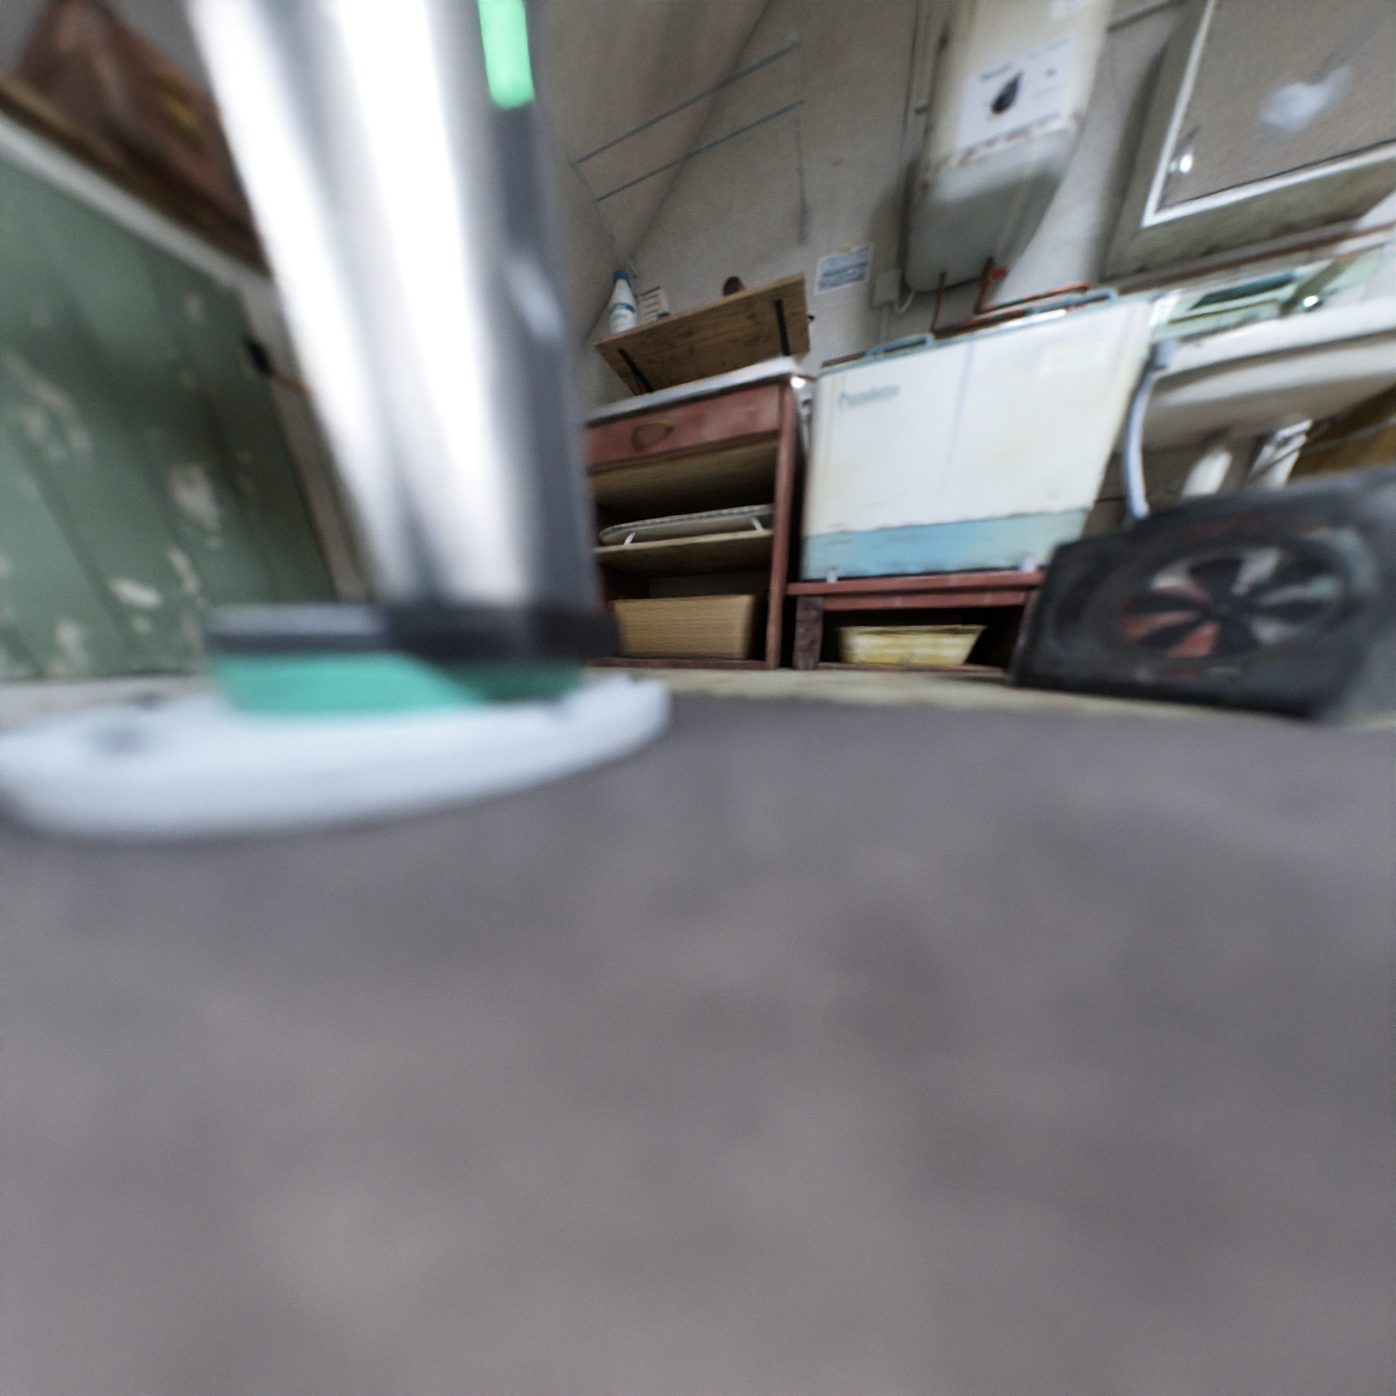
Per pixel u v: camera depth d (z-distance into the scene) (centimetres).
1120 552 50.2
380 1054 8.2
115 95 39.8
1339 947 10.8
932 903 12.7
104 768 16.9
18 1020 9.0
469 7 20.2
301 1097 7.4
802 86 97.8
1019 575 78.9
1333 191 73.4
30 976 10.2
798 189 104.3
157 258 45.6
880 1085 7.5
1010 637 86.7
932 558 85.2
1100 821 18.2
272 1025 8.8
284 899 13.1
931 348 74.0
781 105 100.1
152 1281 5.3
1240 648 48.2
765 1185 6.2
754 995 9.5
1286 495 37.2
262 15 16.9
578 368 139.4
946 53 74.4
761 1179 6.2
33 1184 6.2
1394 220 76.3
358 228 19.2
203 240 48.5
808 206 104.5
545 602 27.2
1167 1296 5.1
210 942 11.3
